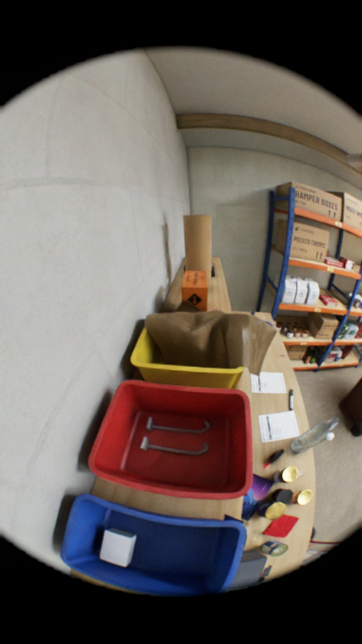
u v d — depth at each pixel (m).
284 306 1.373
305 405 1.469
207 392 0.238
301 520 0.200
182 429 0.262
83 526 0.078
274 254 1.570
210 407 0.260
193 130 0.772
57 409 0.150
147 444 0.241
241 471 0.149
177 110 0.506
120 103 0.127
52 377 0.150
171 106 0.433
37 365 0.131
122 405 0.247
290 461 0.489
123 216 0.282
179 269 0.927
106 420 0.204
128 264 0.331
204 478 0.191
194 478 0.192
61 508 0.090
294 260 1.121
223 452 0.225
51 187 0.112
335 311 1.270
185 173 1.077
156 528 0.117
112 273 0.274
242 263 1.705
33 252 0.117
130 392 0.267
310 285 1.264
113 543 0.071
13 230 0.088
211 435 0.254
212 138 0.881
